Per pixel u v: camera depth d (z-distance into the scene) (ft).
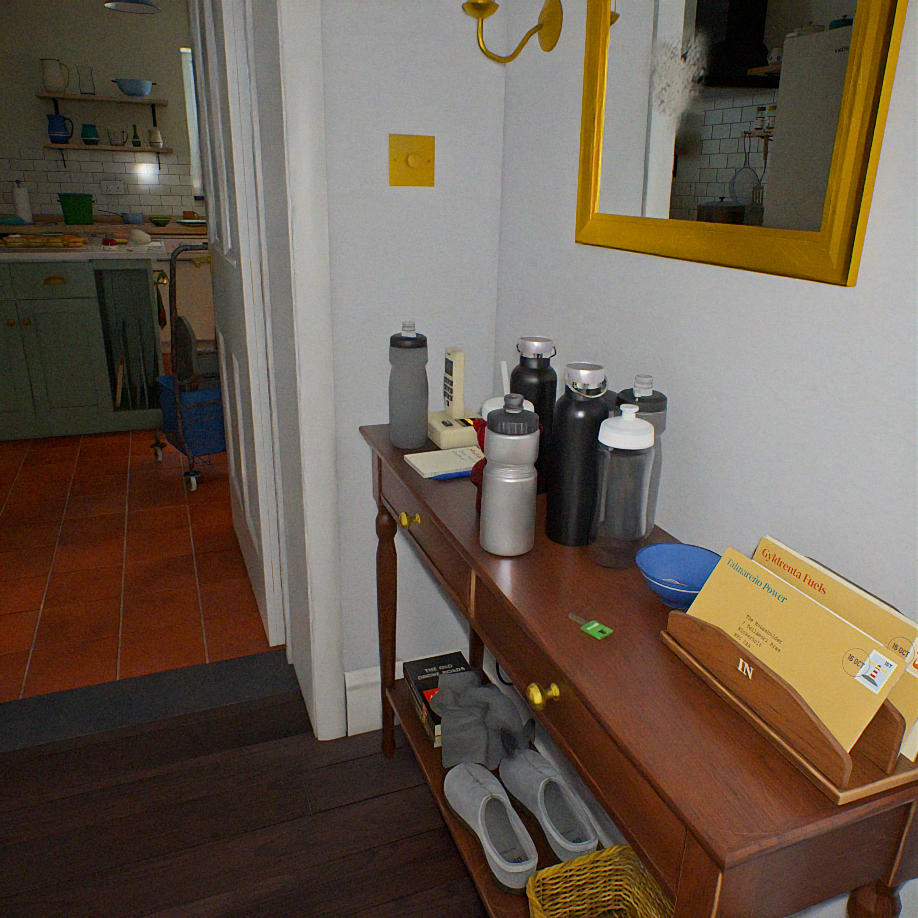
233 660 6.866
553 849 4.134
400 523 4.164
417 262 4.973
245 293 5.906
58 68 16.808
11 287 11.397
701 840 1.910
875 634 2.200
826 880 2.205
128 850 4.910
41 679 6.536
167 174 18.776
